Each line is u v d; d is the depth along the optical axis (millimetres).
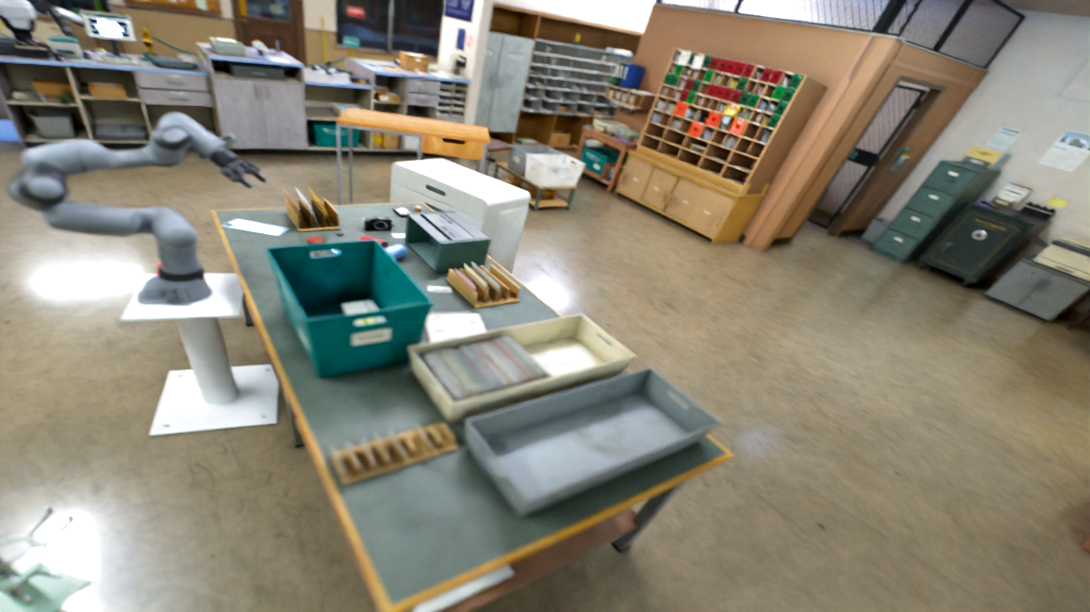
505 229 3090
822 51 4254
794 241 5677
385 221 2358
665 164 5368
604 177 6193
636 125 6100
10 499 1664
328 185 4732
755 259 4944
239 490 1853
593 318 3404
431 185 3023
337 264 1690
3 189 3583
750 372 3150
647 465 1363
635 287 3932
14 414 1960
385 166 5525
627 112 6112
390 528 1075
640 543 1948
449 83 5710
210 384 2080
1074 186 4840
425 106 5923
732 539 2034
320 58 9332
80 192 3748
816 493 2336
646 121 5963
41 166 1324
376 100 5370
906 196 6032
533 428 1407
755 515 2163
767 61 4651
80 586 1472
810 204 5212
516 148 5178
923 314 4461
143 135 4674
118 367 2280
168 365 2347
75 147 1385
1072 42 4603
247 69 4548
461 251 2083
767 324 3765
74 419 1992
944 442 2848
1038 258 4796
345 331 1340
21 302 2549
